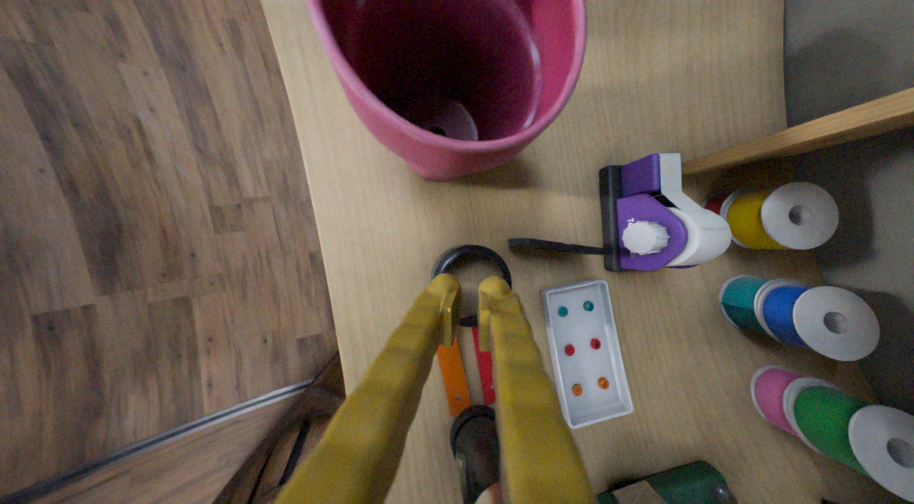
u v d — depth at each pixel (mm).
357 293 213
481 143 108
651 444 266
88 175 815
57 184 805
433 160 121
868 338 258
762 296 267
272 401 871
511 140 111
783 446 293
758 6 310
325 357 908
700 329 285
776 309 259
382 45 155
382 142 128
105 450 805
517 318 132
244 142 885
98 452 803
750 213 257
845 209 299
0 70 805
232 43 896
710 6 300
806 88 308
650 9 286
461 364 227
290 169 909
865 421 251
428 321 130
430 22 165
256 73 904
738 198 272
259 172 889
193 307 840
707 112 298
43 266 794
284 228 897
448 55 187
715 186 297
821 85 301
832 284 315
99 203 815
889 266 289
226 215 865
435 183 231
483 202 240
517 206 247
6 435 781
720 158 247
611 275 267
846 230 301
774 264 306
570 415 245
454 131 226
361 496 61
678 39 292
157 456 822
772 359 299
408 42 170
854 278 304
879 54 279
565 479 64
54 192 803
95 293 806
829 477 299
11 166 796
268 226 887
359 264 214
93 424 802
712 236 193
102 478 805
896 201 280
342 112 217
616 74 276
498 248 241
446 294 157
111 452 806
